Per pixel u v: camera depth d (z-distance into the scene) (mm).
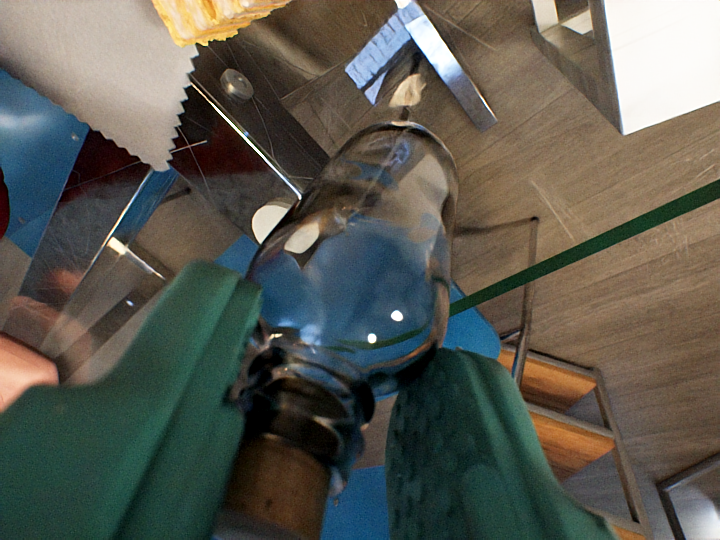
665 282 905
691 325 960
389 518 58
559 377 1098
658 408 1167
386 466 65
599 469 1440
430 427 57
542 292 1007
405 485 58
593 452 969
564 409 1179
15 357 239
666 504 1346
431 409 58
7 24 118
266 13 96
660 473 1365
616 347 1061
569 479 1532
